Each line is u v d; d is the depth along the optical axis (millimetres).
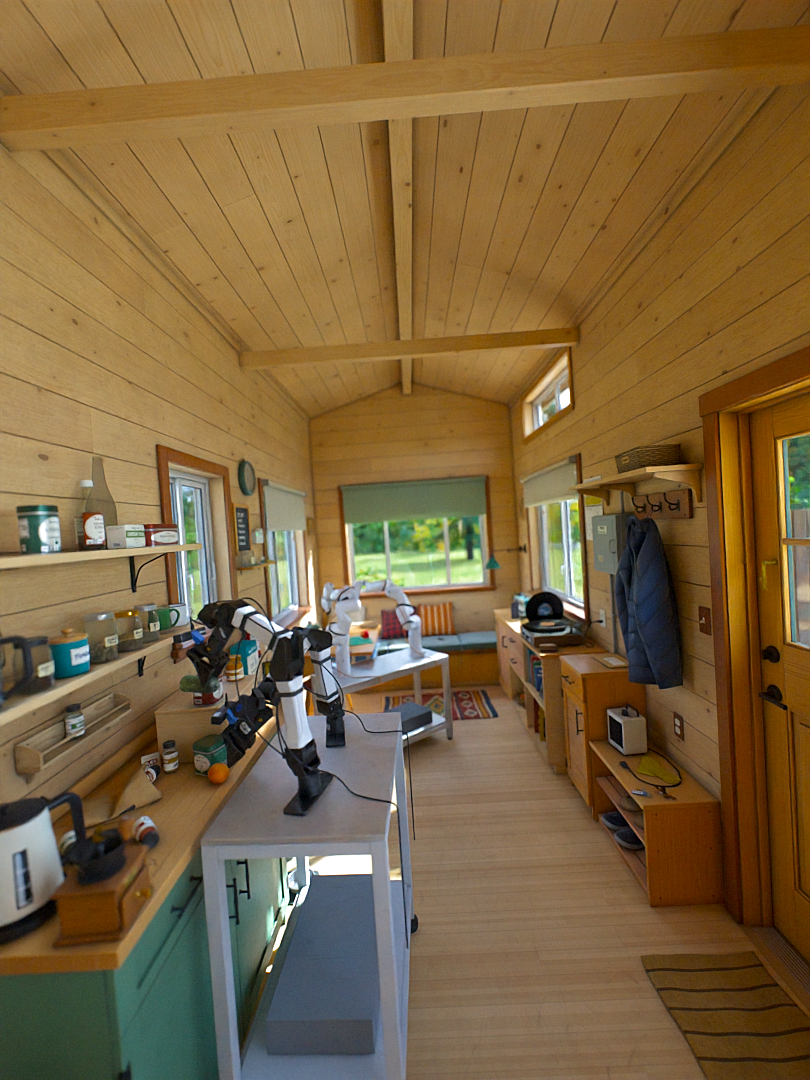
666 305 2062
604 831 2414
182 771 1550
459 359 4227
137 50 1331
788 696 1654
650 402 2248
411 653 3600
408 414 5205
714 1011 1504
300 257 2479
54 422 1433
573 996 1594
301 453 4811
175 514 2389
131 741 1687
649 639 2046
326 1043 1273
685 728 2134
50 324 1443
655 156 1773
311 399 4654
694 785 2029
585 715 2496
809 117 1310
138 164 1656
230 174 1834
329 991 1349
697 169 1774
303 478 4826
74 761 1427
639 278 2277
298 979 1392
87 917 903
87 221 1653
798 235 1370
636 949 1750
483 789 2869
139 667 1776
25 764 1214
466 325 3529
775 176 1438
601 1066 1386
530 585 4732
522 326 3338
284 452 4135
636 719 2308
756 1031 1445
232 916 1383
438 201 2287
